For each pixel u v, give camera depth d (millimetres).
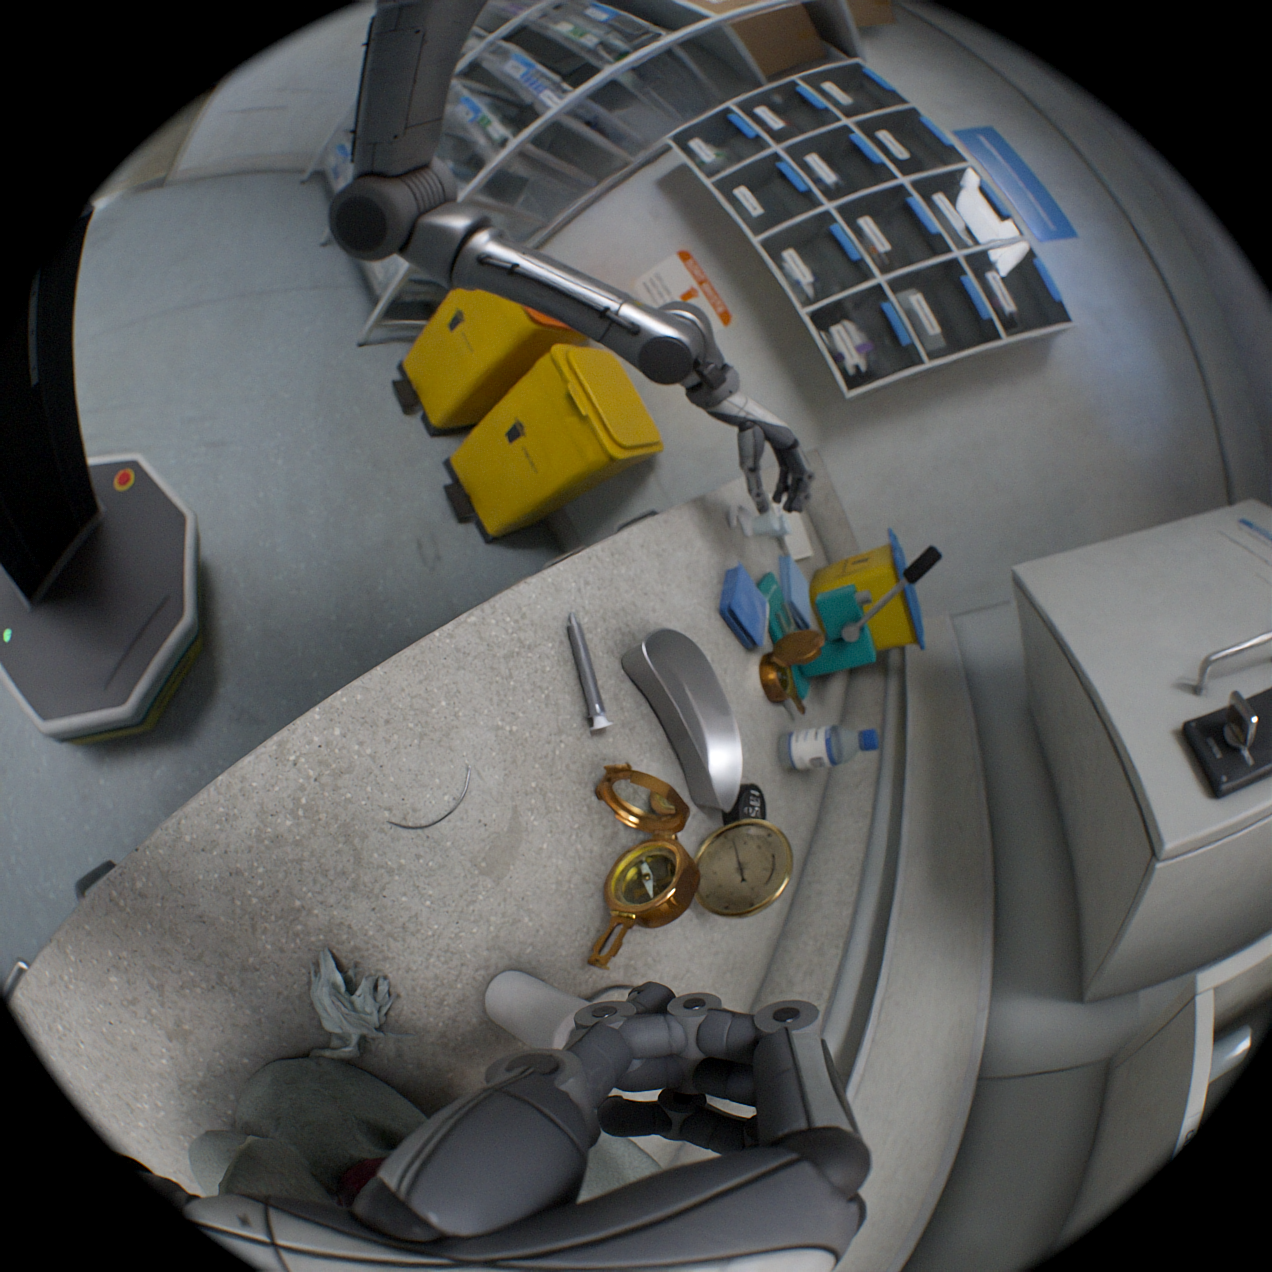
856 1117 246
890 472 1022
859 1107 255
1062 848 398
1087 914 271
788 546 880
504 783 292
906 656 1002
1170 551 321
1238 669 145
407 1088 162
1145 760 191
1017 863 433
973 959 339
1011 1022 259
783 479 549
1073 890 338
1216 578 221
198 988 100
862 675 1082
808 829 689
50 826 250
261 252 687
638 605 456
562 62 490
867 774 762
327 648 935
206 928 120
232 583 751
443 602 1232
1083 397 623
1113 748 240
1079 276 430
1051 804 467
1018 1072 200
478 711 290
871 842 630
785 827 619
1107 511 722
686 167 742
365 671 1007
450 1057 193
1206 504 480
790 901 591
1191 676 195
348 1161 64
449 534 1288
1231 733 119
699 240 884
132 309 340
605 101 620
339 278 980
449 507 1303
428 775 251
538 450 1101
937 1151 162
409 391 1160
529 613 343
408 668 256
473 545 1354
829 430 1045
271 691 802
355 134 117
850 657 688
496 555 1421
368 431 1094
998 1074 214
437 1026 198
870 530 1128
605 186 827
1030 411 736
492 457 1189
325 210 860
